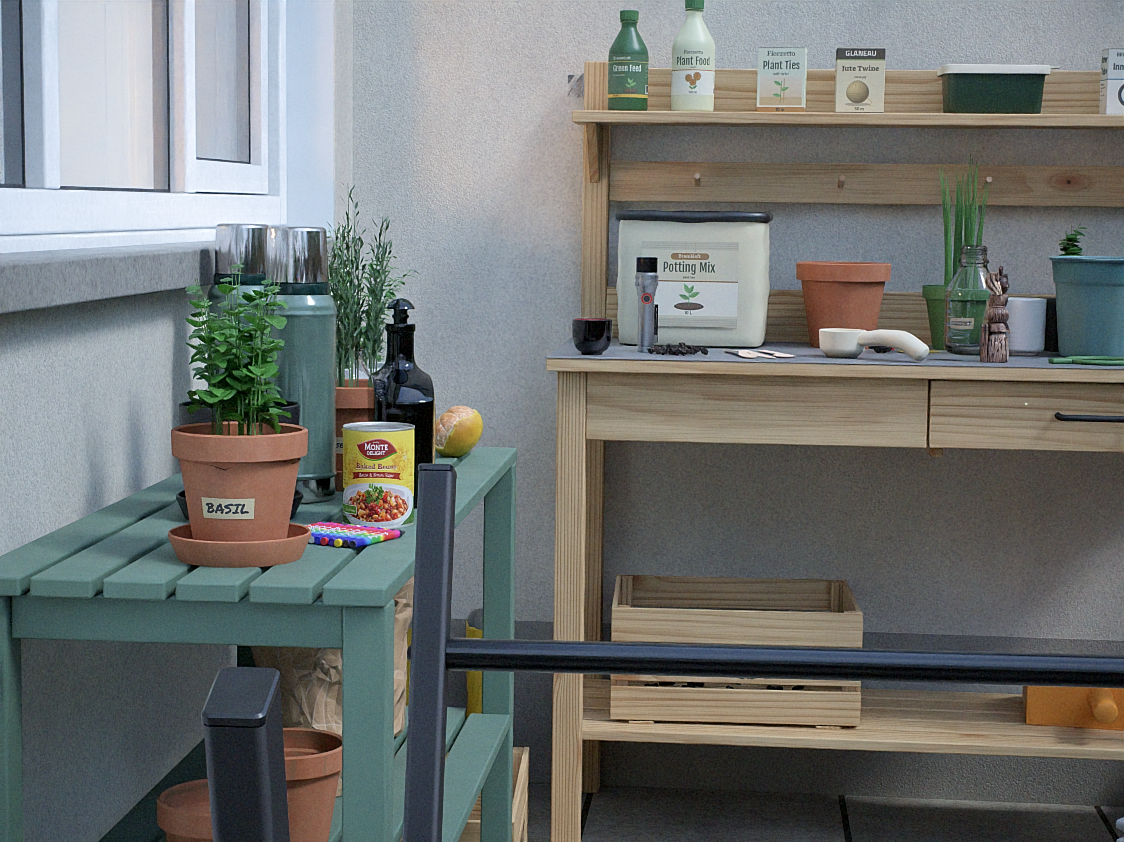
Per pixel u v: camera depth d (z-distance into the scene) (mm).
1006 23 3514
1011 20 3513
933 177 3514
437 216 3636
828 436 3117
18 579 1788
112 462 2284
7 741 1816
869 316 3377
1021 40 3515
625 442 3649
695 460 3641
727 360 3096
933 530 3616
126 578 1786
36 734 2057
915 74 3499
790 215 3581
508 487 2745
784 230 3584
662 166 3553
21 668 2009
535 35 3588
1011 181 3503
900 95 3505
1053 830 3489
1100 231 3537
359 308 2382
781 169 3535
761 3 3547
